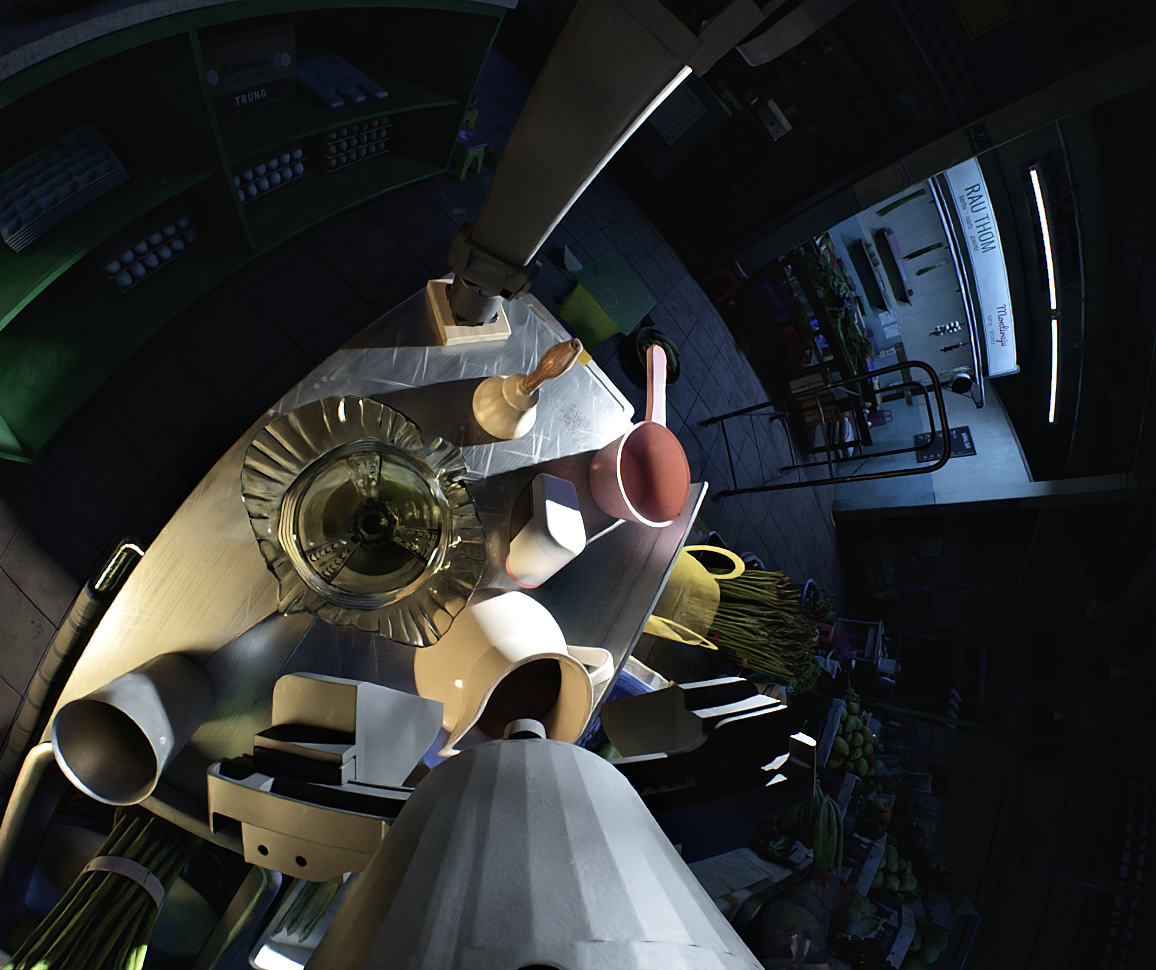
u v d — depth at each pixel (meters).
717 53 0.056
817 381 2.554
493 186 0.151
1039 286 1.512
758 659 0.944
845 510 3.373
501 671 0.179
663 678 0.723
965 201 1.080
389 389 0.303
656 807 0.064
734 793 0.060
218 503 0.208
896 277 2.711
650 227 1.920
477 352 0.359
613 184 1.768
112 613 0.141
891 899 0.639
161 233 0.423
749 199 2.854
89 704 0.087
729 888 0.426
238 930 0.103
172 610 0.175
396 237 0.997
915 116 1.270
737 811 0.058
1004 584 3.326
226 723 0.185
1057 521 2.724
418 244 1.046
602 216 1.650
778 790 0.060
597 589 0.424
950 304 2.448
